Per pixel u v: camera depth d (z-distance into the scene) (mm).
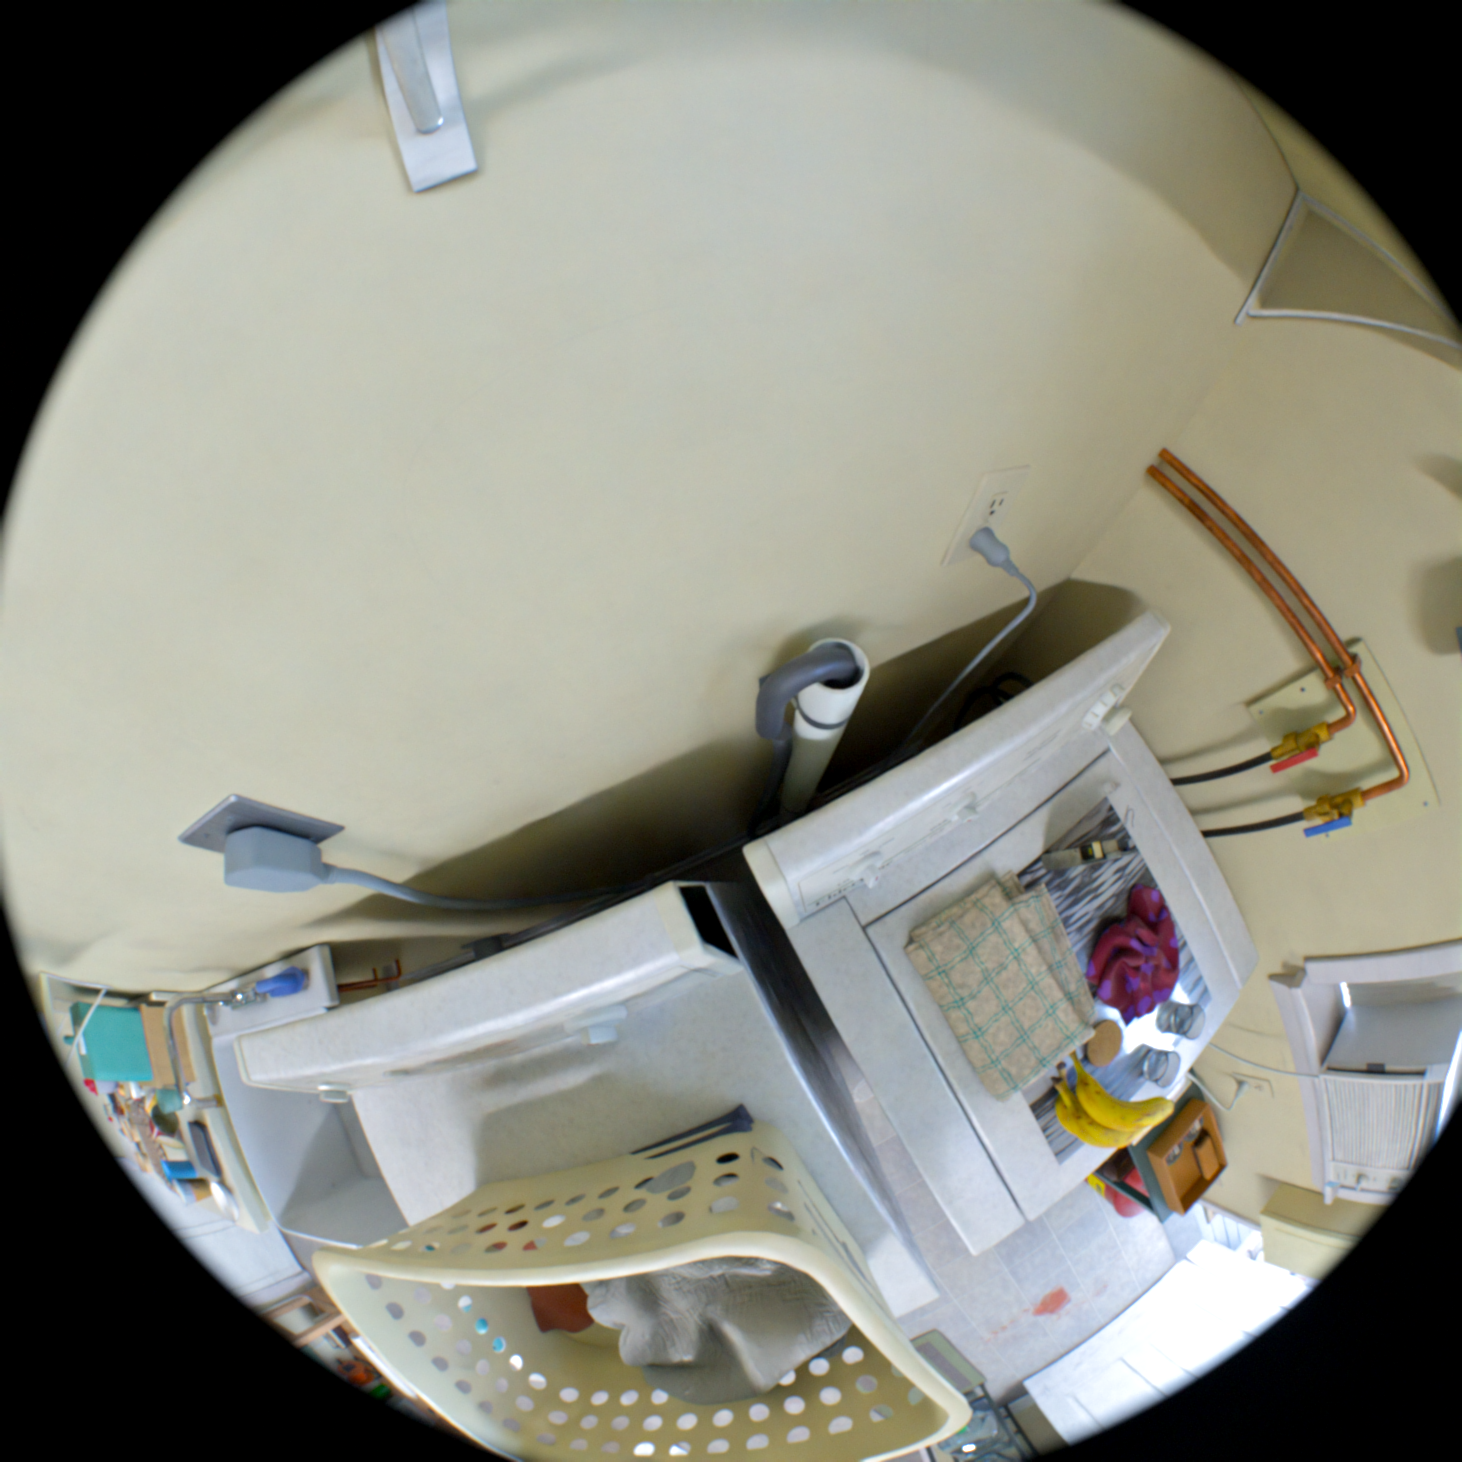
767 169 75
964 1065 362
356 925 449
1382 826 196
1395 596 153
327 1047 209
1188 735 510
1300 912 331
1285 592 296
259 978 367
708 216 86
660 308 110
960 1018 367
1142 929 382
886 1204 323
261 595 102
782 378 157
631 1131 328
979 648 739
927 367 176
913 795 340
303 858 215
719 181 75
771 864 313
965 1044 358
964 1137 320
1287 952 349
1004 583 508
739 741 544
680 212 81
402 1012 240
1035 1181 278
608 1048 372
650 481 177
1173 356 212
